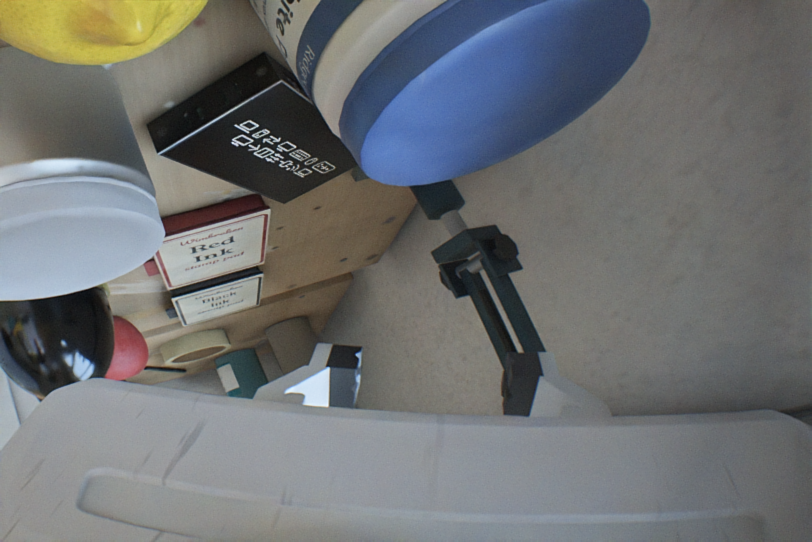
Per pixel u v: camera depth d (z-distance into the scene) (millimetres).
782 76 168
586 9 131
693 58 209
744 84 187
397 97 144
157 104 277
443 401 620
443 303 554
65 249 206
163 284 503
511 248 325
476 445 121
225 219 379
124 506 116
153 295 522
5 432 1044
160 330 741
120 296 500
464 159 196
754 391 205
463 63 138
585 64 160
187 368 1012
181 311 535
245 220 386
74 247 206
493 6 128
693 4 199
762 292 198
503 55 141
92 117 208
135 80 257
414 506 105
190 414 146
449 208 355
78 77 218
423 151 179
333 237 522
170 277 443
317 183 357
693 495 89
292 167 328
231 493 117
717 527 80
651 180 256
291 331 858
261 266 535
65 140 194
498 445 120
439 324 577
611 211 293
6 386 1097
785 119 172
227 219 379
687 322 248
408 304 647
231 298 542
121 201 193
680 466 98
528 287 398
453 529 99
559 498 99
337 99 168
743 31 179
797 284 178
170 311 532
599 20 139
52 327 276
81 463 128
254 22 245
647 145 253
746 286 207
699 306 239
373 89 150
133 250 224
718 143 209
